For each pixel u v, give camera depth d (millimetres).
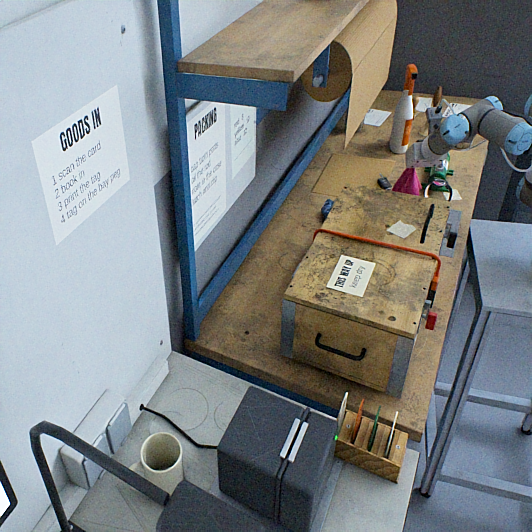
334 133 2100
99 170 837
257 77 867
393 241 1212
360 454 943
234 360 1258
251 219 1607
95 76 778
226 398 1118
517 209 2510
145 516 941
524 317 1368
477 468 1943
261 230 1589
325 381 1173
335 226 1285
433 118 1361
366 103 1601
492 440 2020
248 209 1564
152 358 1158
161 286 1118
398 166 1844
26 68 660
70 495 942
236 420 915
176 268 1230
